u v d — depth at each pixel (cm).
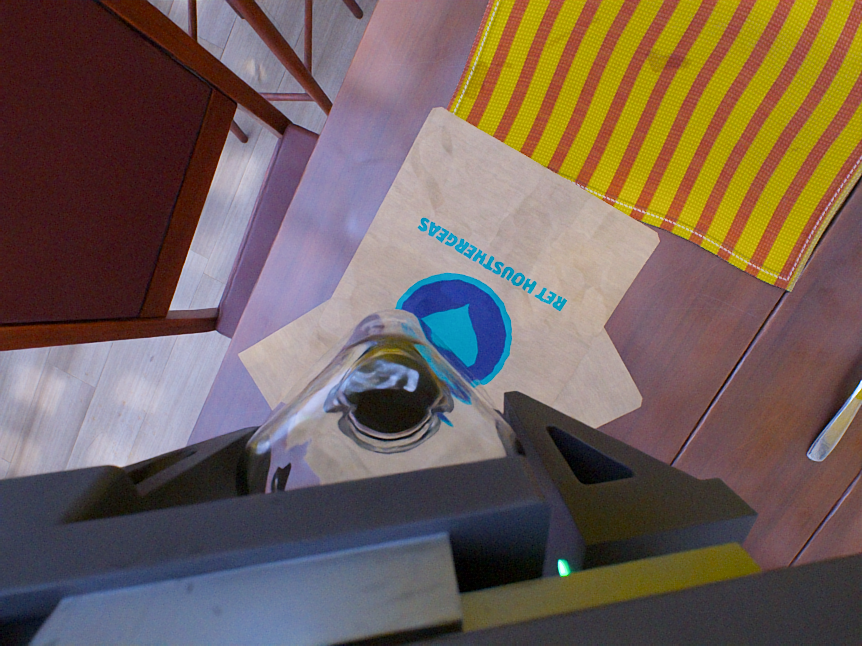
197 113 46.4
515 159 28.1
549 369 29.9
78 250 40.8
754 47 26.1
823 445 28.6
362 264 30.2
